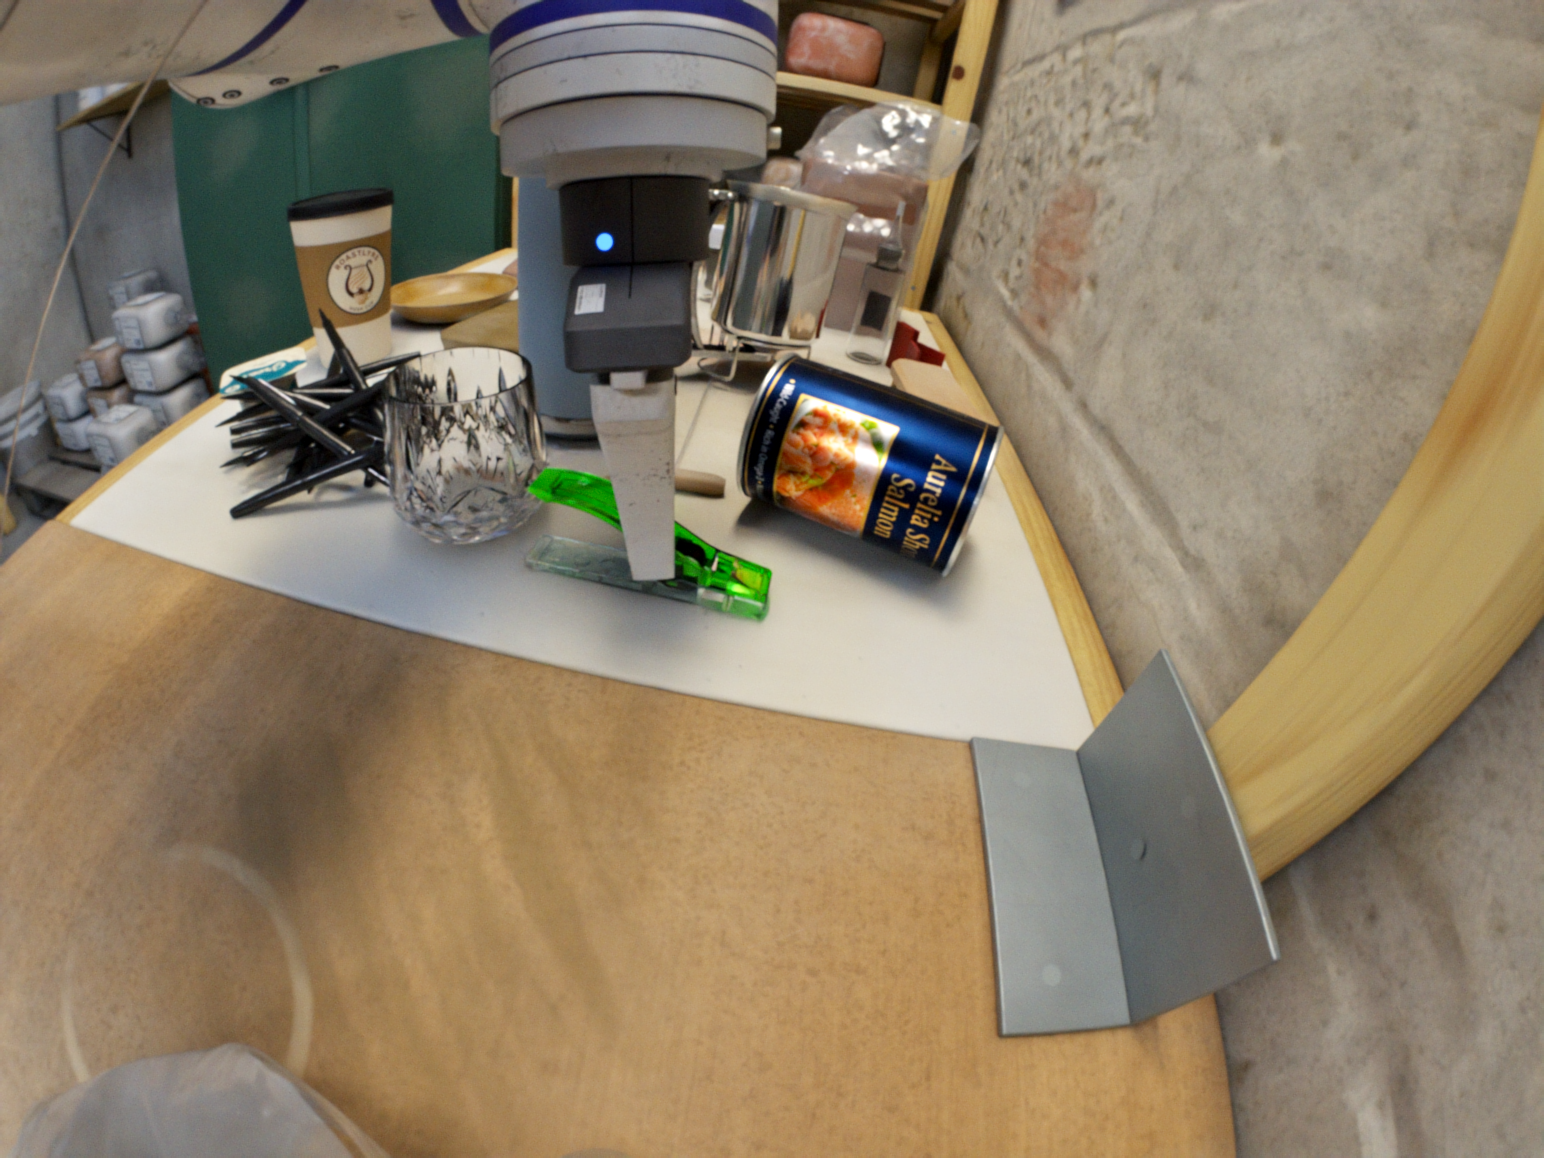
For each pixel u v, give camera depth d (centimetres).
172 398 107.4
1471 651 7.6
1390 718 9.3
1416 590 8.9
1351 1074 8.2
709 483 33.5
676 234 17.6
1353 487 14.7
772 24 14.0
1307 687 12.2
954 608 30.1
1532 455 5.4
